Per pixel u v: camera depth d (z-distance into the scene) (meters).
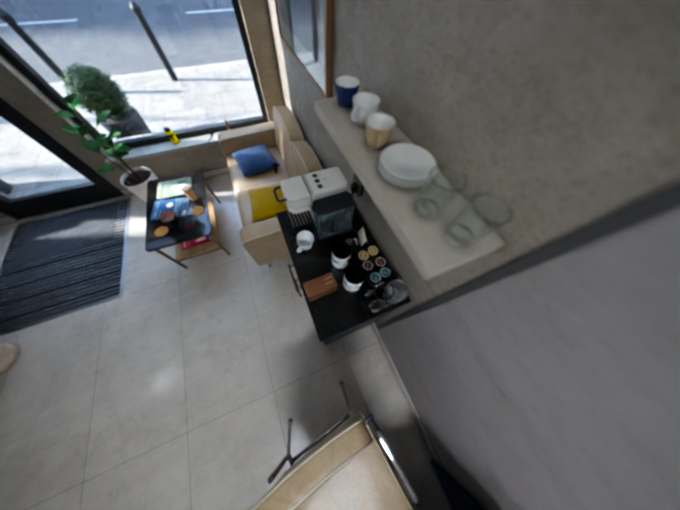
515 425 0.570
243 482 1.214
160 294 1.735
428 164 0.484
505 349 0.517
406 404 1.424
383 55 0.577
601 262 0.303
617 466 0.370
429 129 0.513
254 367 1.500
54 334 1.561
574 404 0.405
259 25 1.556
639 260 0.269
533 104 0.316
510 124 0.352
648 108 0.228
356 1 0.608
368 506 0.868
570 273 0.342
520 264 0.410
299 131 1.618
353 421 0.838
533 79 0.307
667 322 0.264
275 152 2.042
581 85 0.266
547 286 0.381
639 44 0.221
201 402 1.391
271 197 1.592
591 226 0.298
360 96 0.587
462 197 0.481
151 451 1.265
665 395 0.287
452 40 0.395
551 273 0.368
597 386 0.359
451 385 0.822
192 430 1.319
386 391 1.456
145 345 1.546
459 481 1.064
